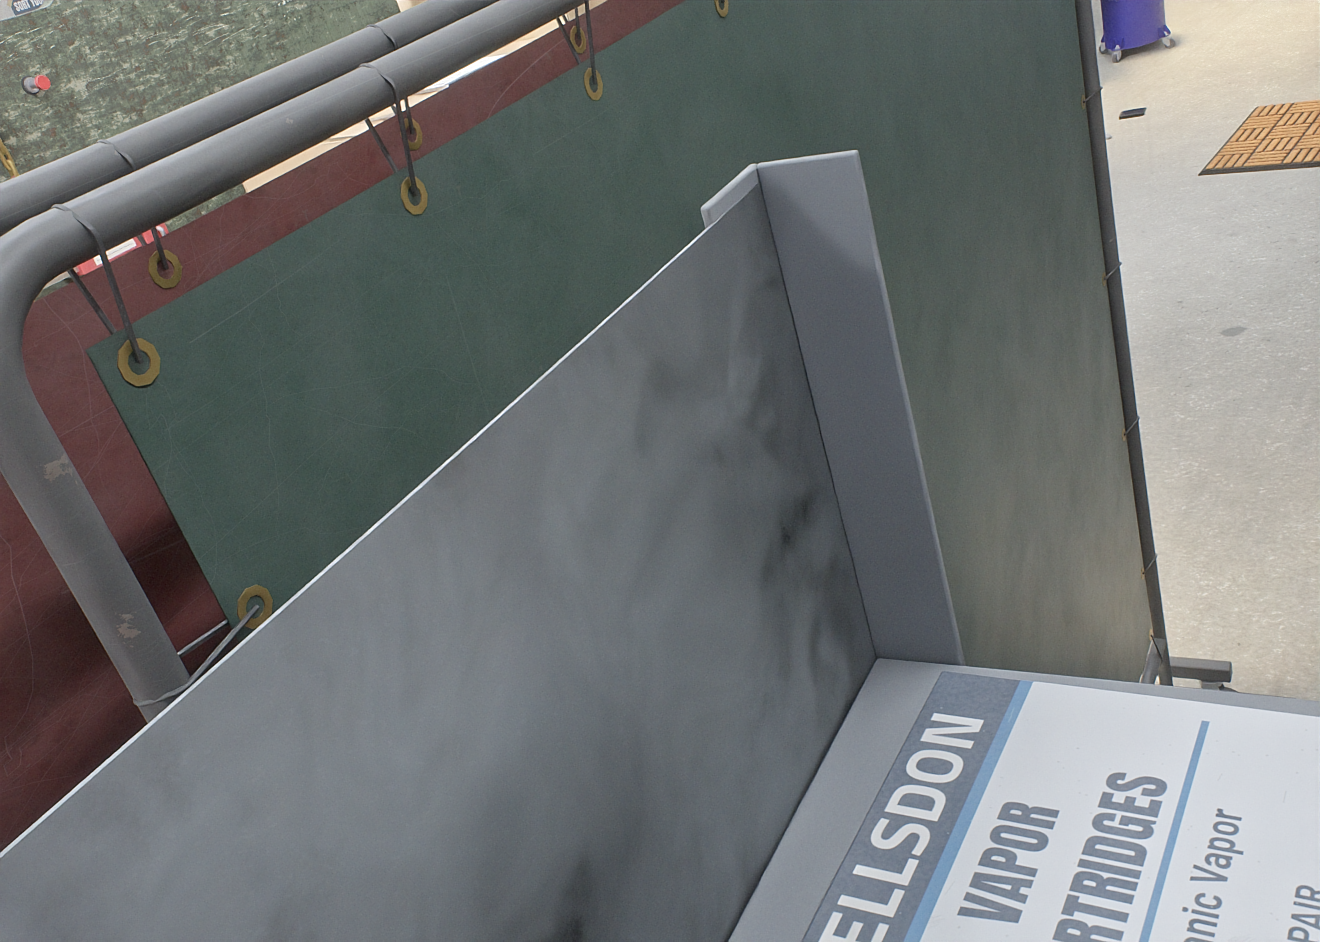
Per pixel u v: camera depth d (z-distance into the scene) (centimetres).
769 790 39.6
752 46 111.0
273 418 67.1
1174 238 479.9
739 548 37.9
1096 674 212.0
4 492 68.0
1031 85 179.4
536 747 29.7
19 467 55.1
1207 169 525.5
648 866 33.8
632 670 33.1
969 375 158.1
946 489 151.4
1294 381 371.7
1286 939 25.8
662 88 98.8
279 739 23.4
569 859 30.9
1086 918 27.3
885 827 30.9
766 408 39.3
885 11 135.3
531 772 29.6
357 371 72.0
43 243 55.5
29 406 55.0
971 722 33.2
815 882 38.1
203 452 63.5
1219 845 28.0
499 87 101.3
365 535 25.2
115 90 415.7
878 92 134.0
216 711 22.2
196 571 77.6
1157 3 684.5
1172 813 29.1
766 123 113.4
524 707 29.3
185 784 21.8
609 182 92.8
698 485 35.9
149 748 21.2
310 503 69.2
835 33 125.2
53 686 70.3
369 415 72.8
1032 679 43.2
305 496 68.9
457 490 27.4
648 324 33.7
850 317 39.9
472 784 27.8
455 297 78.8
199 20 442.2
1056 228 191.0
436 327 77.4
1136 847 28.5
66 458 56.7
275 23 469.1
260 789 23.1
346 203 71.3
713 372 36.6
